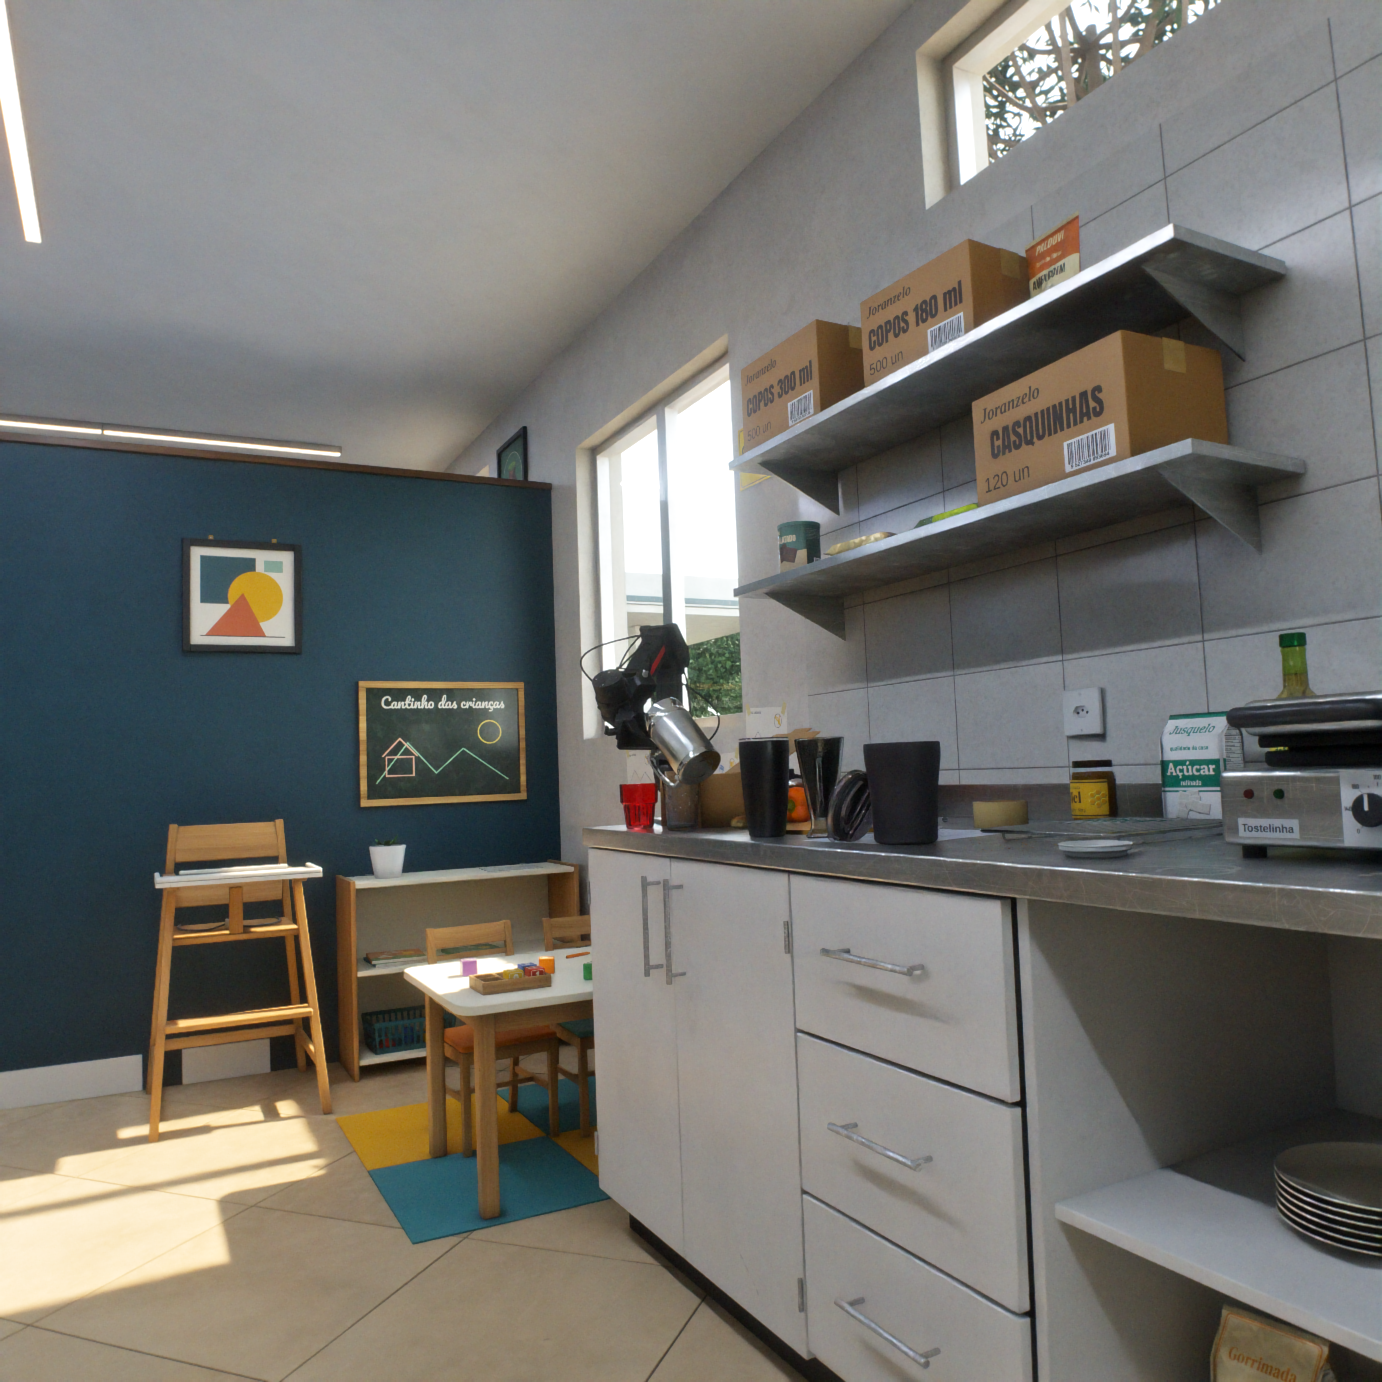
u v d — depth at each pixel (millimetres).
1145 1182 1265
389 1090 3447
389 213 3178
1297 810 1097
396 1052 3660
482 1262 2193
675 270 3396
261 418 4932
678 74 2583
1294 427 1577
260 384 4509
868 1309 1463
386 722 3993
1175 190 1757
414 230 3286
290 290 3652
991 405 1809
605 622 4118
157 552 3676
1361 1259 1040
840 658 2605
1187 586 1744
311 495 3939
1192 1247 1090
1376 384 1468
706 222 3213
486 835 4150
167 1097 3427
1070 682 1965
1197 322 1723
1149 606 1810
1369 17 1464
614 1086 2239
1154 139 1792
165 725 3645
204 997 3632
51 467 3540
